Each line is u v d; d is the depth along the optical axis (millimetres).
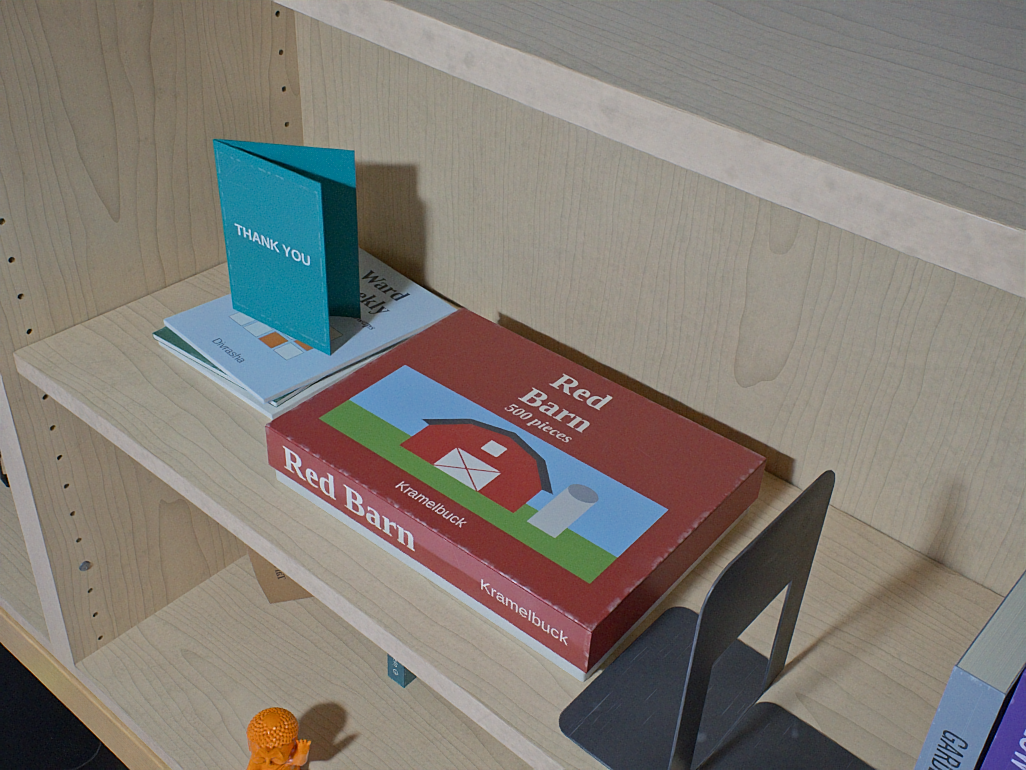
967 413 709
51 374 880
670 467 755
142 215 938
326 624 1153
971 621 729
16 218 856
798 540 593
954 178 347
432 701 1085
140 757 1069
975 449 716
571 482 737
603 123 402
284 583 1158
